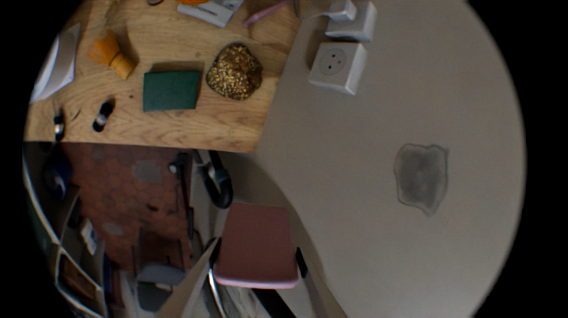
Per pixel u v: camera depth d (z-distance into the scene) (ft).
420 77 0.394
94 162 2.272
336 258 0.694
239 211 0.524
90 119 0.495
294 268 0.345
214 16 0.604
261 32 0.858
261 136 1.308
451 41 0.201
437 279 0.257
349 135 0.700
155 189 3.727
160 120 0.826
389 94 0.526
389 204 0.526
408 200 0.461
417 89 0.417
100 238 2.870
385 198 0.544
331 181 0.773
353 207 0.663
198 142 1.047
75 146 1.703
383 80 0.540
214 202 1.567
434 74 0.335
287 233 0.461
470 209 0.226
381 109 0.565
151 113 0.770
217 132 1.090
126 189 3.161
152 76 0.598
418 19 0.294
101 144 2.287
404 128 0.485
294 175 0.987
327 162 0.799
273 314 0.625
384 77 0.533
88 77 0.365
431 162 0.388
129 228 3.594
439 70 0.310
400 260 0.433
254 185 1.363
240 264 0.336
